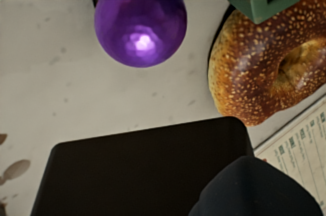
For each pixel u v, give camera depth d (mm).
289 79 362
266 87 343
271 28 313
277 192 74
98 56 300
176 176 97
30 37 273
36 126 306
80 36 287
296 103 372
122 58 263
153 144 104
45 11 269
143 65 267
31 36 273
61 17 275
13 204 330
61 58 289
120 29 253
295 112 417
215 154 98
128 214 94
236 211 69
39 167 324
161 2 254
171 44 261
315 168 474
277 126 416
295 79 361
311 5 315
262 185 73
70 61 293
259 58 321
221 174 77
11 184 320
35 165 321
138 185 98
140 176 99
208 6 318
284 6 257
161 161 100
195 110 362
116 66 310
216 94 342
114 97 322
